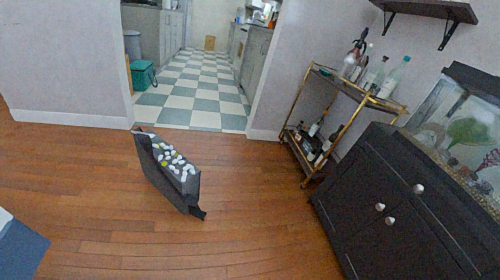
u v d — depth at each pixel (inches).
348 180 29.26
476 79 11.94
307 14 35.29
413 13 26.89
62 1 23.81
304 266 28.58
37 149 32.14
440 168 15.38
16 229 6.85
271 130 58.46
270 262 28.26
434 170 16.04
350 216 27.64
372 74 33.22
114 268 21.12
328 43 40.72
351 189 28.33
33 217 21.52
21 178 25.50
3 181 23.26
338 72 35.60
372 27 38.44
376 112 38.30
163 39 84.89
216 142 52.89
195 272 24.28
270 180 45.30
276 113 53.83
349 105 47.18
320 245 32.73
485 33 15.78
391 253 19.16
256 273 26.24
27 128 35.67
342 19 36.75
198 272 24.40
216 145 51.74
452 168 14.44
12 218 6.70
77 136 39.57
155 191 34.33
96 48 31.80
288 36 38.35
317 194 36.94
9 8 20.49
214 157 47.34
